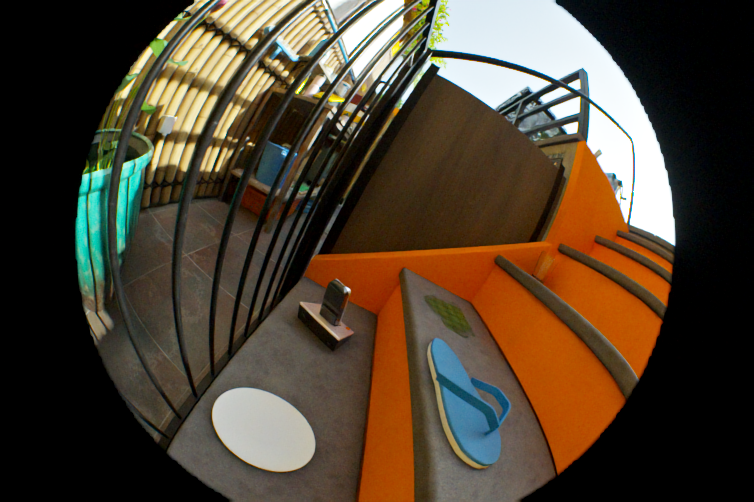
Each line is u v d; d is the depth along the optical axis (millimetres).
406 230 760
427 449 135
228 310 595
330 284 458
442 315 486
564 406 156
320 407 305
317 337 492
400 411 261
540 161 665
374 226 763
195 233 799
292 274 686
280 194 1209
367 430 290
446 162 702
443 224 748
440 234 757
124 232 206
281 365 354
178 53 234
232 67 637
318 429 254
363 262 710
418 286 592
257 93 1015
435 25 1787
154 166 535
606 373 108
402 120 676
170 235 647
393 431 232
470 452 117
